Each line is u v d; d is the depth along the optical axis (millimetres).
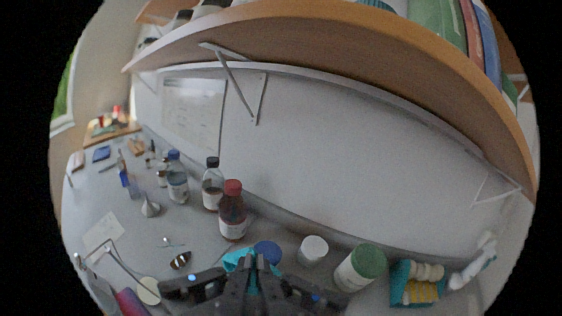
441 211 230
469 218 191
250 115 312
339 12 60
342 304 58
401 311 146
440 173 216
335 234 326
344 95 250
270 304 52
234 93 326
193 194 373
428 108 153
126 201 222
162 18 271
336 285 230
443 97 90
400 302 152
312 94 270
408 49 59
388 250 290
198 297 54
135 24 383
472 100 53
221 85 327
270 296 61
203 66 259
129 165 338
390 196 272
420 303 144
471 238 188
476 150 124
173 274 156
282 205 374
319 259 259
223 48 156
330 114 270
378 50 82
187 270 179
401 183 257
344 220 327
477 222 175
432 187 230
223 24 87
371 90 178
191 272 180
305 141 303
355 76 178
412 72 87
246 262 109
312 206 344
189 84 367
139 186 293
